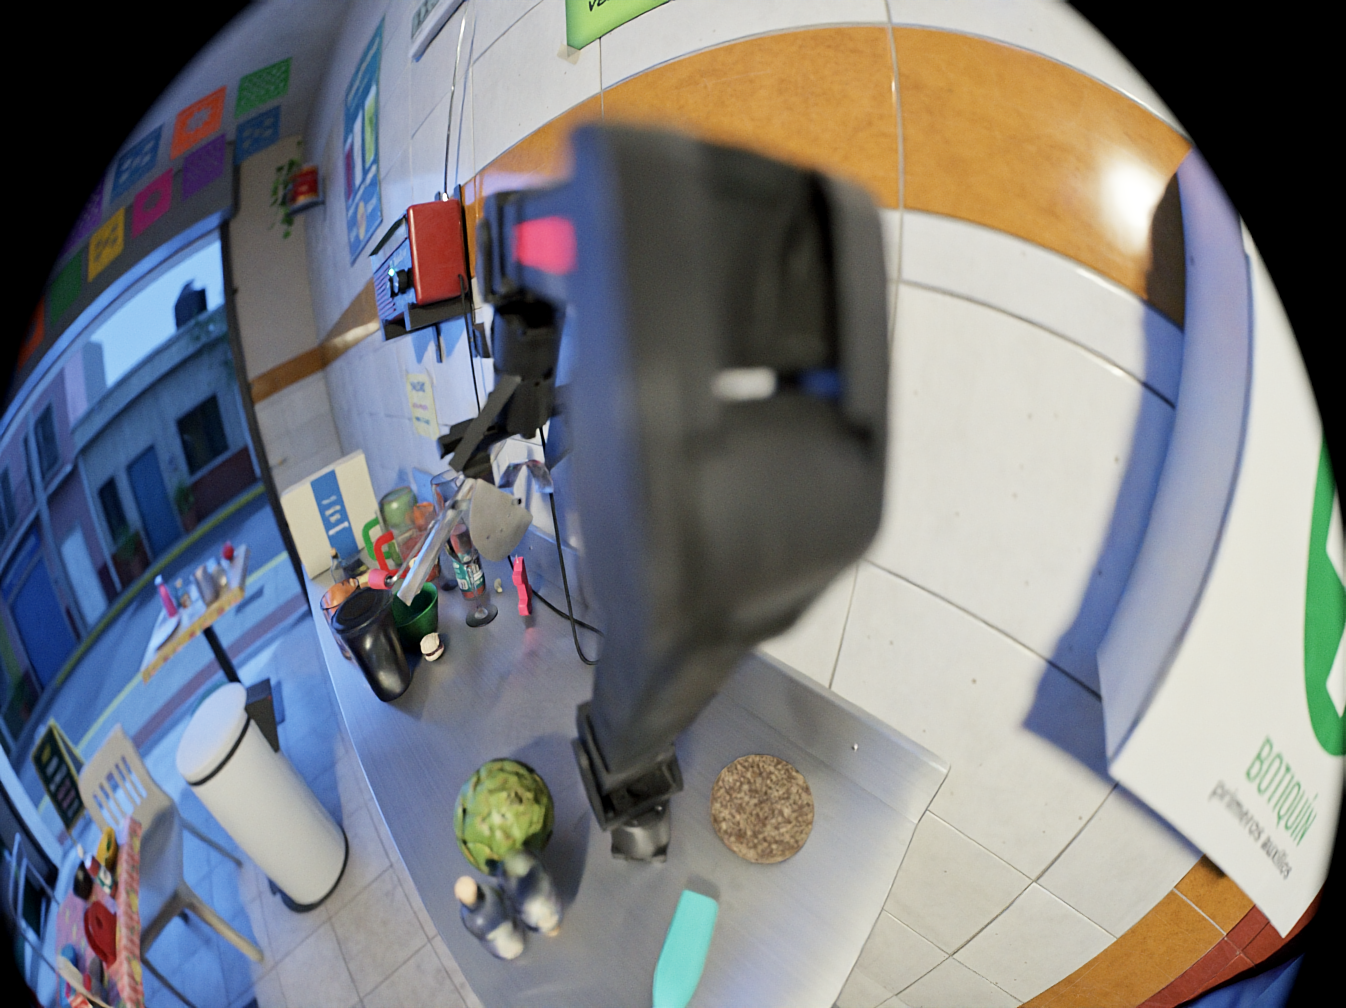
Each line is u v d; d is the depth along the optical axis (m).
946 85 0.096
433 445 0.930
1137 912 0.207
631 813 0.353
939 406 0.241
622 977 0.320
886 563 0.330
